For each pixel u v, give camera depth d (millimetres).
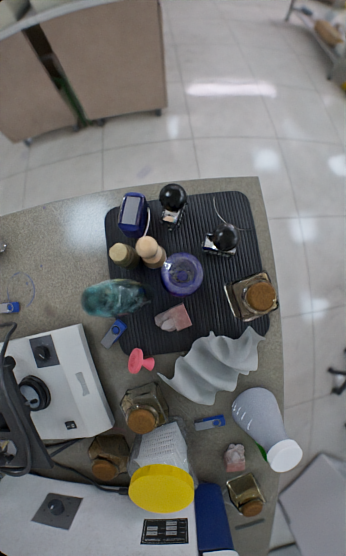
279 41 1344
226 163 1245
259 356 344
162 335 342
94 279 352
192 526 209
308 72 1315
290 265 1208
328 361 1173
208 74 1297
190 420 338
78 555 143
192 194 360
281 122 1270
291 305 1194
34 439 183
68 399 285
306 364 1173
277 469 189
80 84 860
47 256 354
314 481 969
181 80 1291
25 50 550
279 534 1067
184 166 1243
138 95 1030
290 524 816
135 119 1266
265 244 356
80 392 293
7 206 1231
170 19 1359
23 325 347
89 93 940
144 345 341
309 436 1140
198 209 354
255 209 359
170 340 341
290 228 1222
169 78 1292
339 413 1148
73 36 568
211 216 353
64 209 359
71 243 355
